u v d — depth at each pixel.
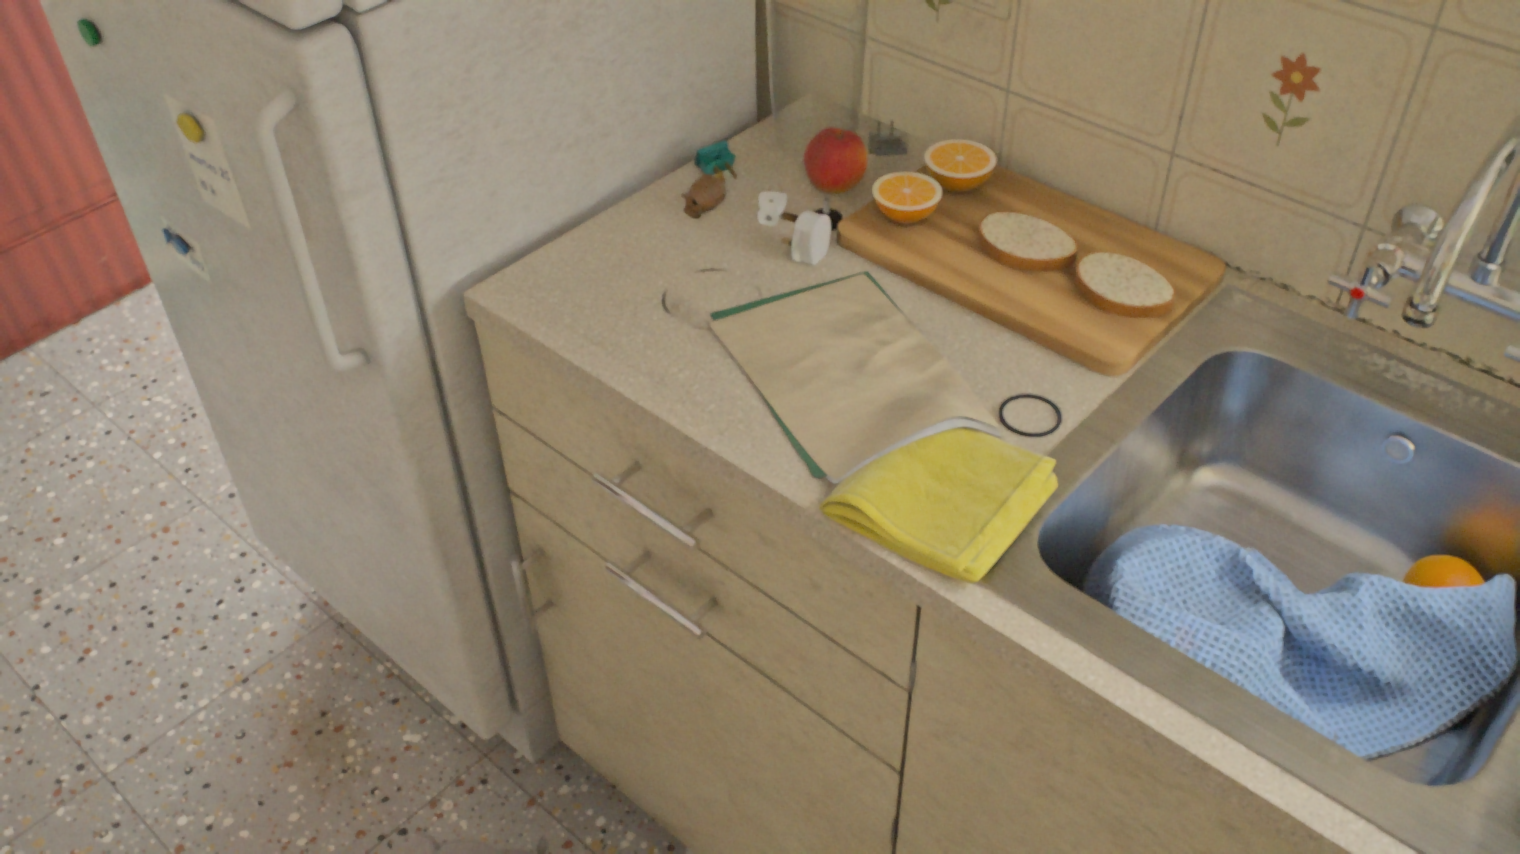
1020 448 1.152
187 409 2.575
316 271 1.342
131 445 2.501
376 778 1.960
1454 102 1.124
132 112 1.468
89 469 2.454
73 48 1.491
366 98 1.205
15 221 2.593
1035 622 1.023
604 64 1.395
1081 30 1.336
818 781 1.384
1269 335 1.275
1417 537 1.243
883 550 1.080
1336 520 1.287
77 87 1.551
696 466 1.216
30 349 2.719
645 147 1.503
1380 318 1.275
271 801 1.933
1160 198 1.376
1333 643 1.108
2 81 2.455
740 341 1.277
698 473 1.221
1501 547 1.189
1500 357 1.213
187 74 1.305
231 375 1.726
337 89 1.162
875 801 1.319
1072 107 1.392
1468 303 1.133
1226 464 1.341
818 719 1.312
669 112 1.507
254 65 1.189
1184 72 1.282
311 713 2.046
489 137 1.320
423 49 1.212
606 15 1.365
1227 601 1.155
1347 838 0.884
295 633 2.163
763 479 1.142
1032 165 1.468
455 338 1.411
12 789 1.953
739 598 1.293
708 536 1.270
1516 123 0.935
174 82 1.339
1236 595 1.157
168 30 1.281
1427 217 1.183
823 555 1.146
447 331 1.398
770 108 1.712
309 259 1.255
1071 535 1.172
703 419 1.200
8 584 2.249
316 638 2.155
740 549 1.241
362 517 1.660
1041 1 1.350
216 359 1.735
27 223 2.613
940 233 1.382
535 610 1.688
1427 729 1.123
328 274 1.325
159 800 1.937
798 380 1.233
